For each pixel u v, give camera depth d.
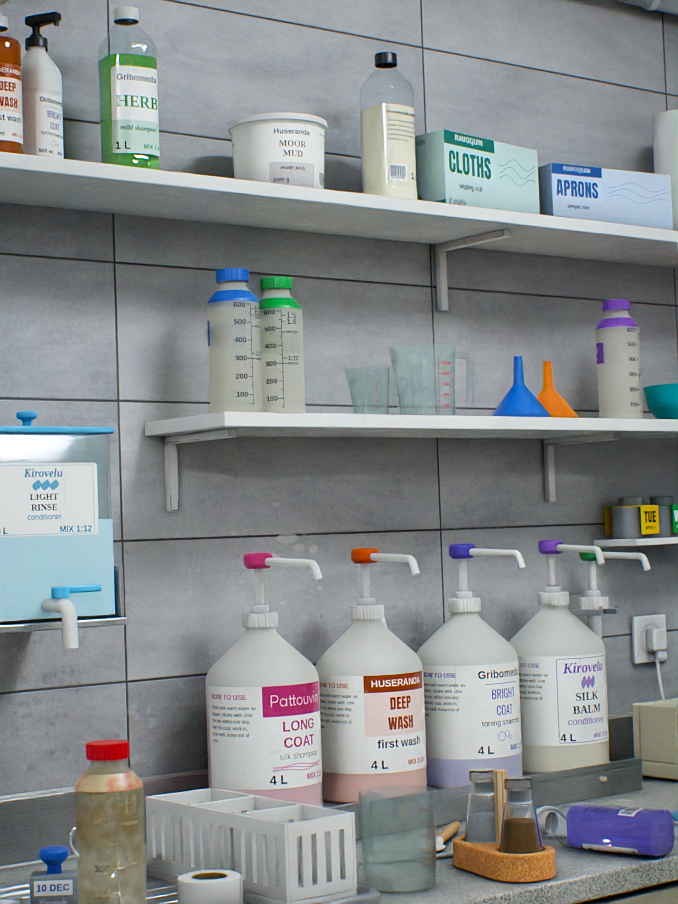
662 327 3.182
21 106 2.218
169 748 2.485
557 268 3.024
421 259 2.832
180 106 2.561
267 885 1.958
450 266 2.870
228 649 2.557
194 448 2.541
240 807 2.132
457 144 2.650
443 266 2.841
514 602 2.915
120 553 2.454
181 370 2.535
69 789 2.375
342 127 2.747
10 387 2.364
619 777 2.739
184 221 2.553
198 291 2.561
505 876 2.090
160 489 2.501
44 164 2.178
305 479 2.662
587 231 2.774
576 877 2.109
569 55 3.074
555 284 3.019
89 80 2.468
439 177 2.630
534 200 2.785
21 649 2.351
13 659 2.342
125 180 2.251
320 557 2.671
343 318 2.726
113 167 2.240
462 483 2.859
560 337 3.018
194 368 2.549
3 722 2.328
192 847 2.087
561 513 2.995
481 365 2.900
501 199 2.722
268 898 1.957
